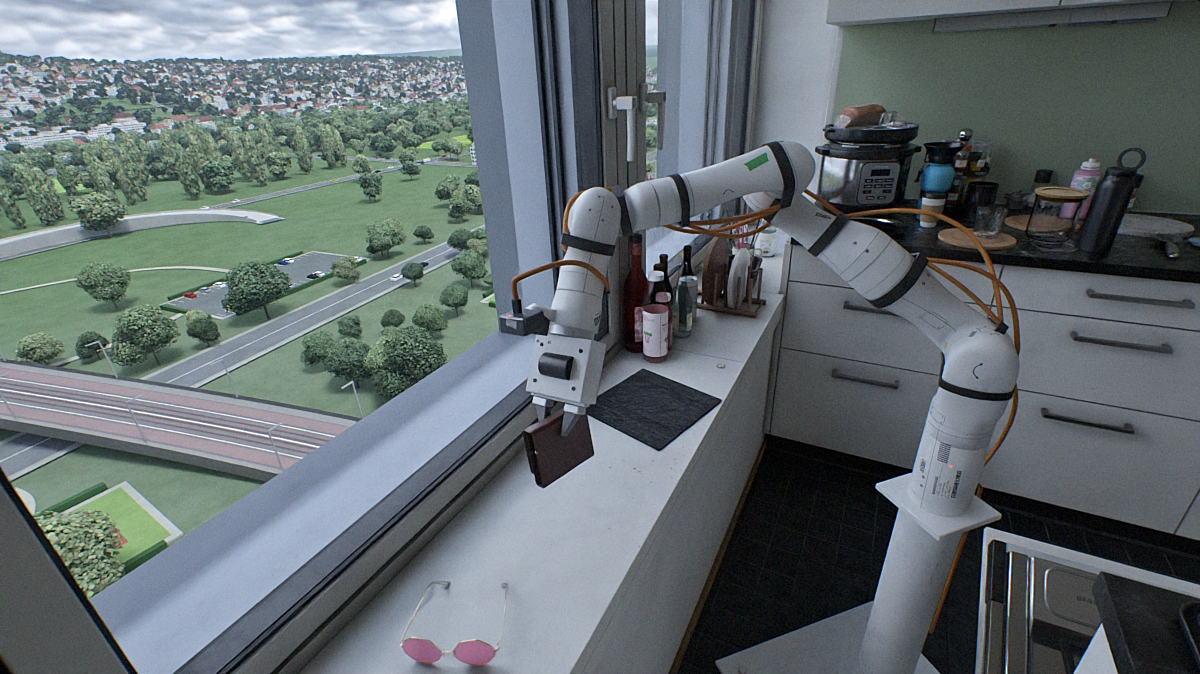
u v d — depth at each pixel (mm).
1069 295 1503
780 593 1624
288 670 743
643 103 1391
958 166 1857
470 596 855
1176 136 1720
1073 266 1456
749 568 1709
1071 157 1858
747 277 1791
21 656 487
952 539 956
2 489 457
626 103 1226
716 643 1494
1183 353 1438
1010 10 1590
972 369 820
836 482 2033
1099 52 1724
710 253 1685
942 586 1019
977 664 1088
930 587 1008
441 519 979
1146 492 1609
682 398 1321
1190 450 1517
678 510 1186
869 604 1564
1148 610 556
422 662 762
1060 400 1617
